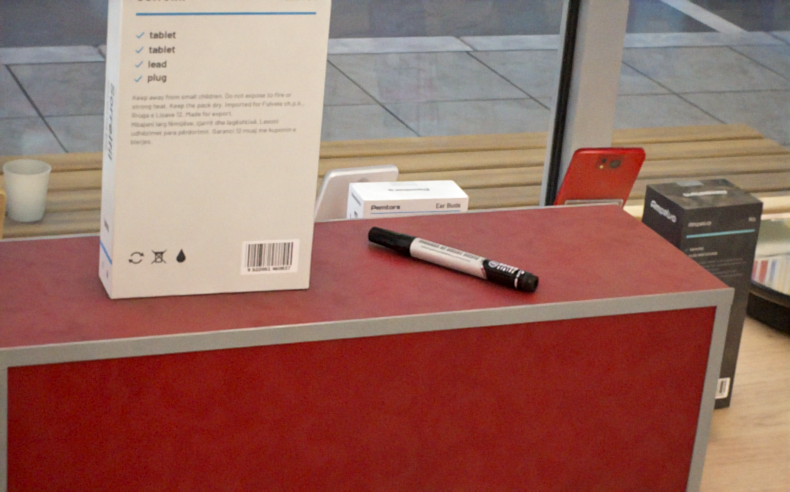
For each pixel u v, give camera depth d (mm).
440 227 1457
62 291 1280
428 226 1457
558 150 2128
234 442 1279
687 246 1562
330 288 1326
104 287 1293
